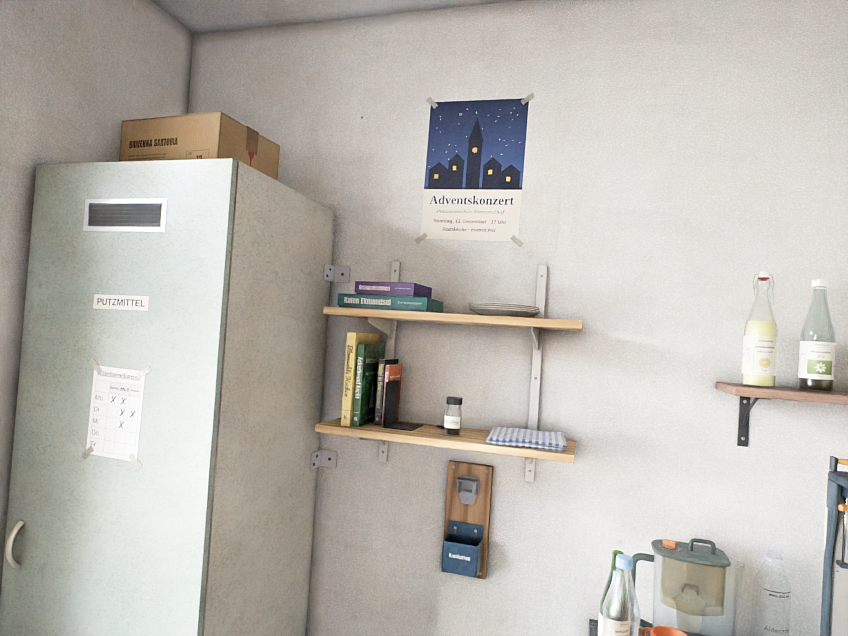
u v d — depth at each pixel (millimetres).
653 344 1513
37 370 1393
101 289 1348
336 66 1811
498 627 1595
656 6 1547
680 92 1520
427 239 1701
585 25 1598
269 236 1418
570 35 1608
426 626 1653
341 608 1729
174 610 1254
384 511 1703
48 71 1462
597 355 1551
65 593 1340
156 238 1310
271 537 1510
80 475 1342
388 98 1756
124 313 1326
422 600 1659
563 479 1563
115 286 1337
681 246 1504
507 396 1615
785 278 1432
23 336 1410
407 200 1724
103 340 1340
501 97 1656
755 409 1439
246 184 1312
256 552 1443
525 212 1623
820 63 1431
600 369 1548
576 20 1605
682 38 1525
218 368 1255
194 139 1467
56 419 1370
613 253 1551
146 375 1302
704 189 1494
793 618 1397
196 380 1263
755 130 1466
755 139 1465
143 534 1286
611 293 1548
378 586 1699
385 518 1701
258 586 1462
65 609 1338
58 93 1493
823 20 1433
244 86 1904
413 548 1673
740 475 1442
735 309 1461
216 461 1265
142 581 1281
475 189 1666
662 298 1511
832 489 1225
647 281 1523
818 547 1388
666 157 1523
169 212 1303
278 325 1483
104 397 1331
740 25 1486
